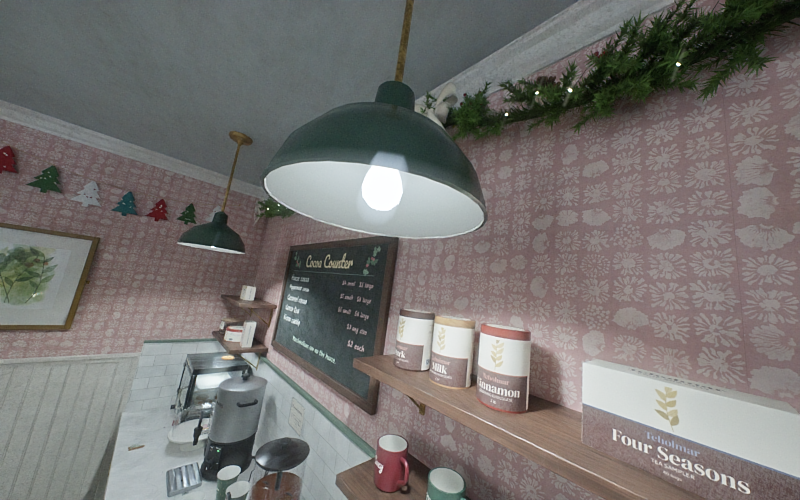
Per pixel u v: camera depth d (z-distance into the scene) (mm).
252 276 2308
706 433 315
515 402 483
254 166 1883
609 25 633
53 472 1539
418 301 906
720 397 313
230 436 1299
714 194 463
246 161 1816
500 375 495
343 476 669
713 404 316
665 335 470
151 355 1835
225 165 1930
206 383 1784
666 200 506
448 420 735
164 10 803
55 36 952
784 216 406
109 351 1708
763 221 419
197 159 1884
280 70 980
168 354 1897
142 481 1214
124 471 1258
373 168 364
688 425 327
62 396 1570
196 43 907
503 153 786
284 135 1424
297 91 1078
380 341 962
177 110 1315
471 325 605
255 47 894
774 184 419
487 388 505
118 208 1745
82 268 1631
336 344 1182
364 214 504
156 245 1881
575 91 559
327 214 468
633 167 554
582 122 564
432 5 697
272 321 1832
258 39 862
